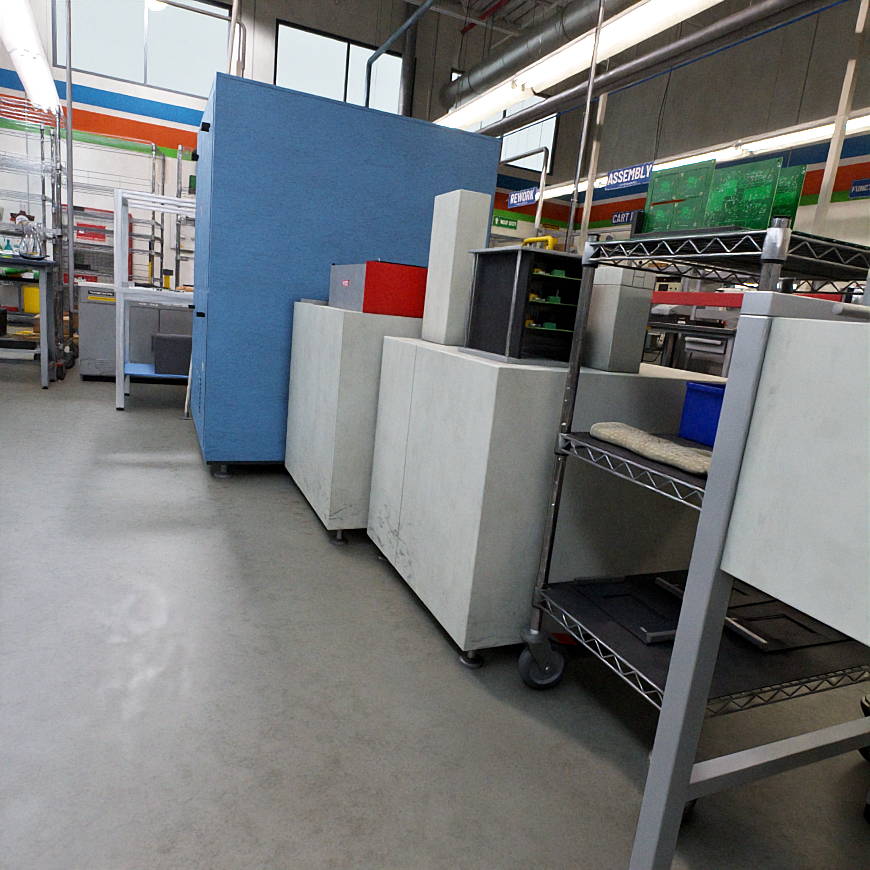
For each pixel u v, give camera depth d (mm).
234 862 942
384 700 1361
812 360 682
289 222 2616
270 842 982
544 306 1614
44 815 987
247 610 1676
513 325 1443
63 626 1509
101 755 1121
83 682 1314
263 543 2125
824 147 7405
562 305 1536
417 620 1719
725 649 1213
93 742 1150
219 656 1456
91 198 8642
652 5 3810
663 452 1116
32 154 8271
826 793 1222
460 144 2831
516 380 1344
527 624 1513
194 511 2350
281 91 2492
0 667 1333
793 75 7779
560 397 1400
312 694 1355
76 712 1223
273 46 9101
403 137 2723
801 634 1310
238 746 1179
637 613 1326
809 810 1172
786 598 707
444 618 1549
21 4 4845
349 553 2118
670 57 5171
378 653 1539
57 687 1289
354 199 2700
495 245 14557
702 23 8679
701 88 9094
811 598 680
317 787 1101
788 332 708
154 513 2288
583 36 4456
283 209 2595
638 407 1496
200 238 3066
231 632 1562
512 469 1393
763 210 1043
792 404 703
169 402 4340
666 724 859
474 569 1414
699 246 1104
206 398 2645
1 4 4777
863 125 5374
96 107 8430
